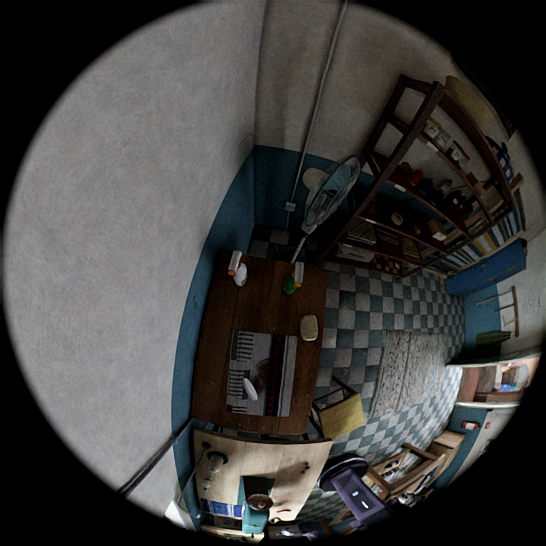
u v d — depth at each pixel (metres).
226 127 0.418
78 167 0.054
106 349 0.137
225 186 0.621
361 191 0.989
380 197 1.007
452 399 0.947
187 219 0.395
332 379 1.210
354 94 0.423
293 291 0.651
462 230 0.628
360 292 1.575
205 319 0.625
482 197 0.487
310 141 0.786
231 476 0.281
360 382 1.204
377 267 1.562
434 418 0.856
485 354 0.766
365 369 1.262
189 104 0.194
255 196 1.336
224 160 0.520
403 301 1.595
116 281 0.177
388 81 0.265
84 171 0.067
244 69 0.277
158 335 0.313
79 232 0.090
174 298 0.393
